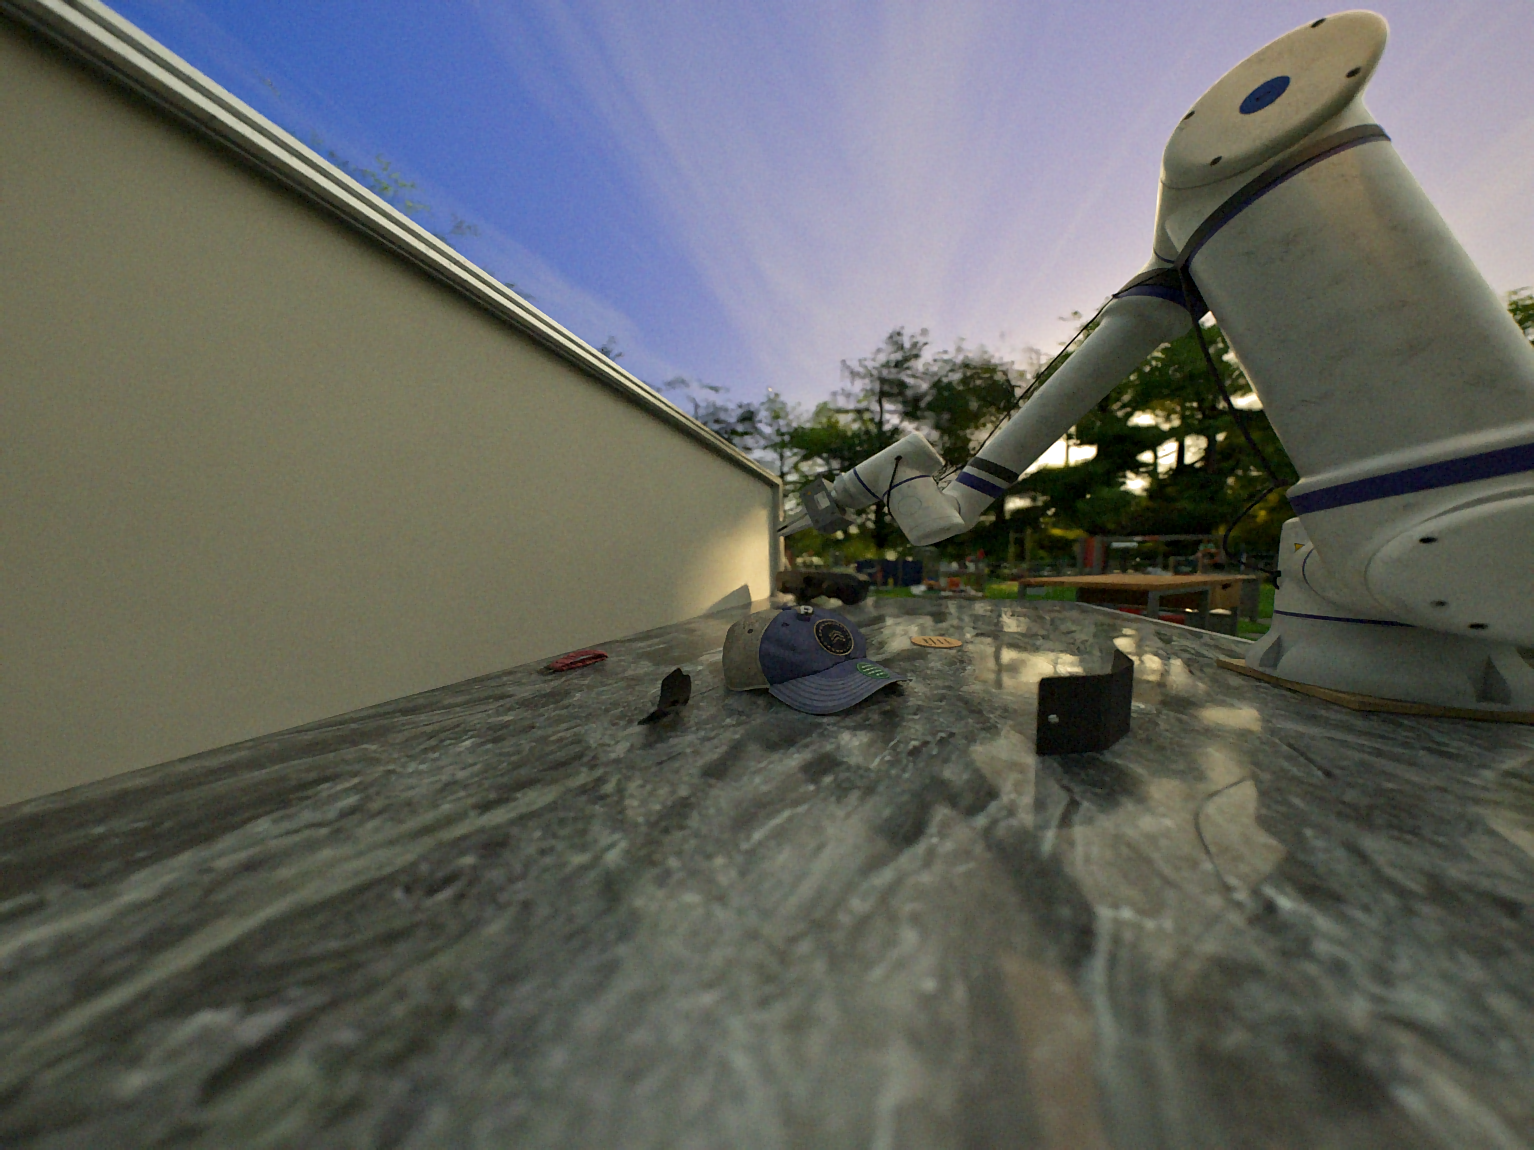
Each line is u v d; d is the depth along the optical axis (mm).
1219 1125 108
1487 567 278
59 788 273
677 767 300
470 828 232
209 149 330
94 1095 116
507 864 204
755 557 1605
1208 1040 127
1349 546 347
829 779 281
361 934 166
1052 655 644
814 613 509
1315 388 348
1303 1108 111
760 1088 116
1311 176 331
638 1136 107
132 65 279
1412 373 305
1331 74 313
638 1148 105
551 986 145
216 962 155
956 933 164
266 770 300
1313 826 228
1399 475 310
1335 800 252
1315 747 323
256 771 299
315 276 390
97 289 285
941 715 397
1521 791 260
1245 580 4579
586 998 141
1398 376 310
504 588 582
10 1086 118
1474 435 289
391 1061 123
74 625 278
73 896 186
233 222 342
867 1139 106
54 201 270
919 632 863
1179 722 375
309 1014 136
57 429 272
